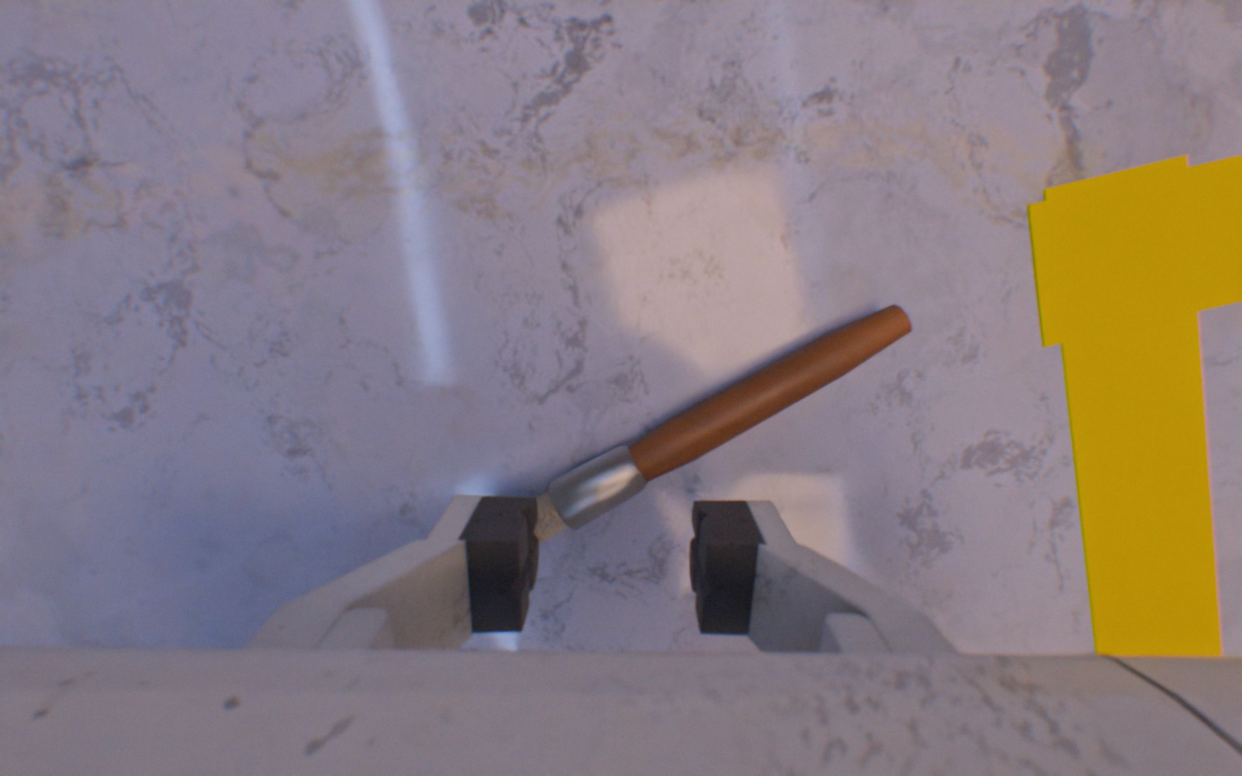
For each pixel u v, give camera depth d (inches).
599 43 4.51
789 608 2.99
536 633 5.31
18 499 4.93
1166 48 4.67
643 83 4.57
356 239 4.68
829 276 4.87
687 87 4.59
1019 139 4.75
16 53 4.37
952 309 4.96
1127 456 5.24
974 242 4.87
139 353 4.77
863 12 4.54
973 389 5.09
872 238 4.84
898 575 5.35
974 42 4.61
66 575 5.06
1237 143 4.82
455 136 4.58
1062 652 5.55
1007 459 5.21
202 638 5.20
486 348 4.87
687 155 4.67
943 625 5.46
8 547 5.00
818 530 5.25
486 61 4.50
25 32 4.35
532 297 4.81
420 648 2.91
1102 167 4.81
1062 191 4.82
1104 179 4.82
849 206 4.79
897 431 5.12
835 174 4.74
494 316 4.83
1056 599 5.46
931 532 5.30
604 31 4.50
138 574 5.08
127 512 4.98
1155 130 4.78
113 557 5.05
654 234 4.76
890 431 5.12
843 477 5.18
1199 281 4.99
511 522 3.32
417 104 4.53
